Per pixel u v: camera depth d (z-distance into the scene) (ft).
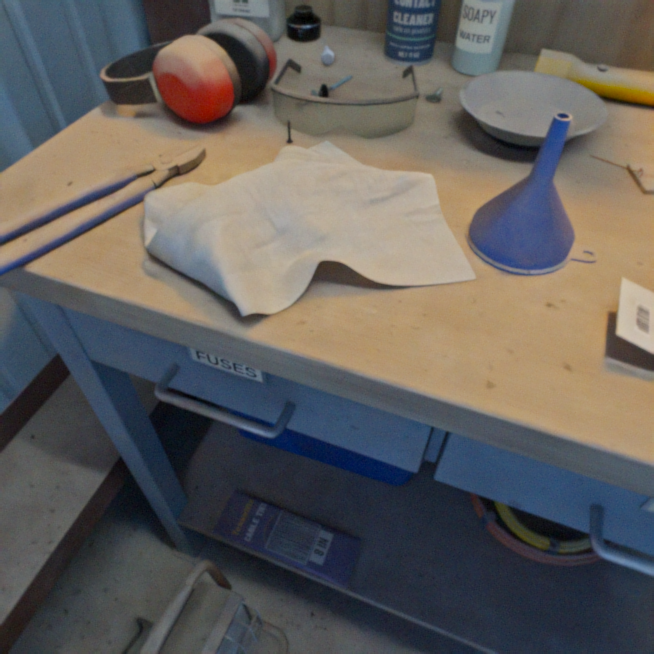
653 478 1.040
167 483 2.908
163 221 1.425
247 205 1.378
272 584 3.602
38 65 2.530
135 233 1.472
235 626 2.781
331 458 3.301
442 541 3.094
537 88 1.921
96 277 1.351
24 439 3.017
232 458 3.445
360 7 2.460
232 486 3.315
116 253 1.414
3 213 1.531
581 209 1.558
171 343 1.660
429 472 3.385
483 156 1.754
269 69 1.874
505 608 2.857
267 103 2.002
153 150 1.769
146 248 1.429
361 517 3.187
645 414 1.084
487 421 1.106
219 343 1.278
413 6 2.065
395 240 1.437
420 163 1.723
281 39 2.430
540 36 2.277
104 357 1.915
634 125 1.901
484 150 1.780
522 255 1.338
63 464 2.915
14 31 2.366
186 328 1.285
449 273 1.363
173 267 1.338
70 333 1.849
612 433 1.054
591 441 1.043
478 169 1.701
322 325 1.244
